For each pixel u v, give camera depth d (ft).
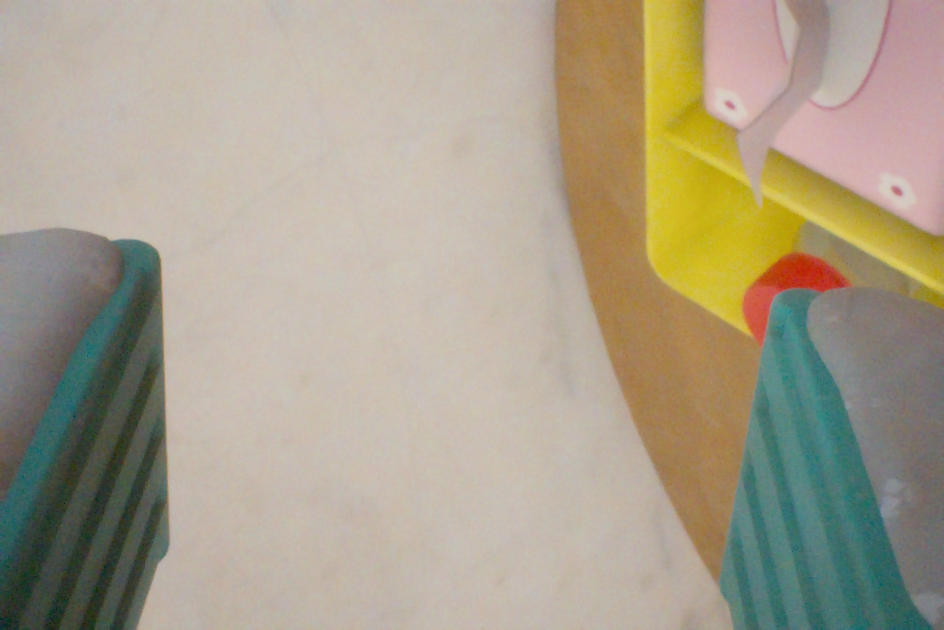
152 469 0.353
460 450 2.699
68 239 0.337
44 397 0.295
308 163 2.293
